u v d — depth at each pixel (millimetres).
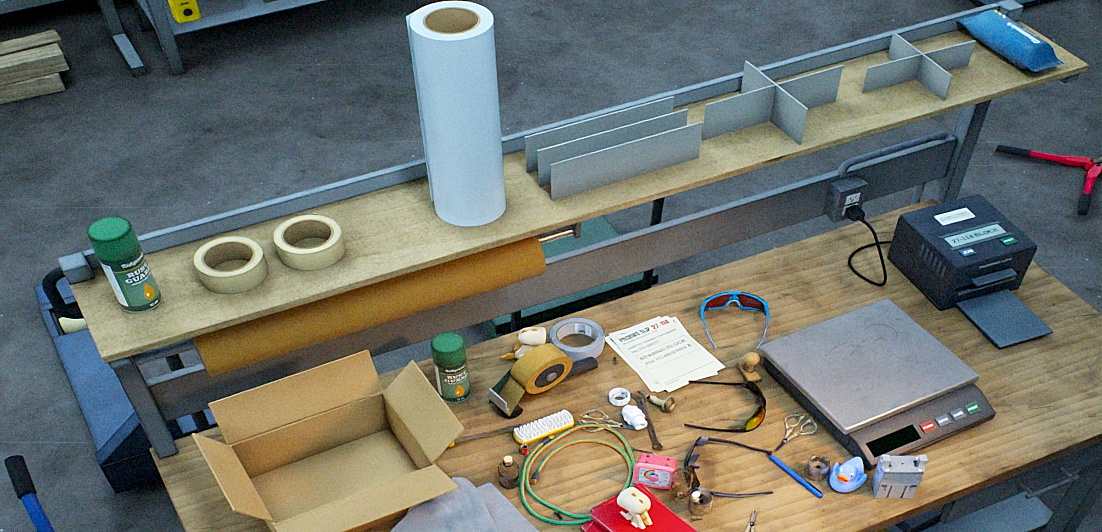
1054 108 4818
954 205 2902
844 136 2411
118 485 3498
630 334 2830
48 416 3781
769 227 2926
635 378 2744
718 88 2493
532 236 2353
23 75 4876
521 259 2349
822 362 2665
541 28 5262
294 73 5051
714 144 2399
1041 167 4565
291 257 2139
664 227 2762
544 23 5289
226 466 2349
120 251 1973
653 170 2342
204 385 2516
